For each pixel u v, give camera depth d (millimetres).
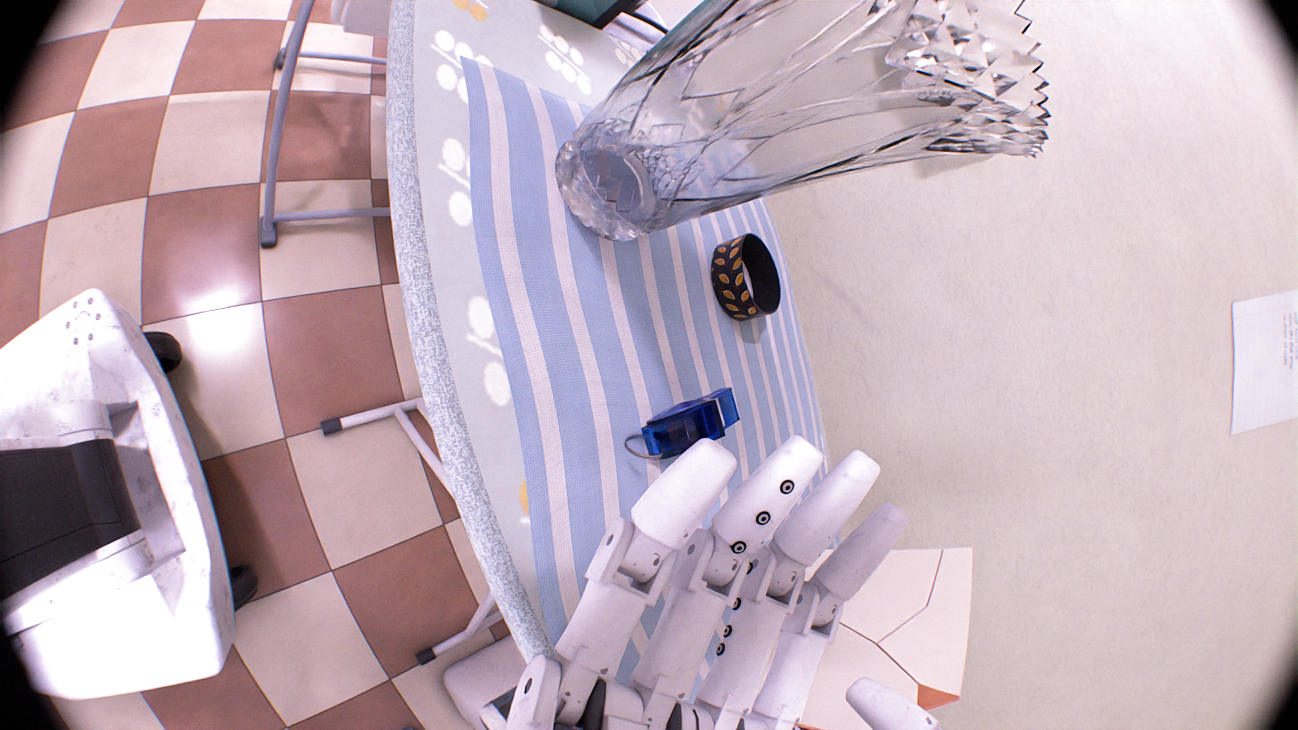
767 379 327
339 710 528
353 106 784
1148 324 225
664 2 560
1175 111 140
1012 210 307
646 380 218
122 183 301
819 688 178
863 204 410
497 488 144
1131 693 204
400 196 135
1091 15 167
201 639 222
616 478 190
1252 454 124
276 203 637
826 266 454
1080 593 289
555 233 186
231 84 492
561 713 61
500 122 168
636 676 76
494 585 142
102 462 146
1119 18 143
